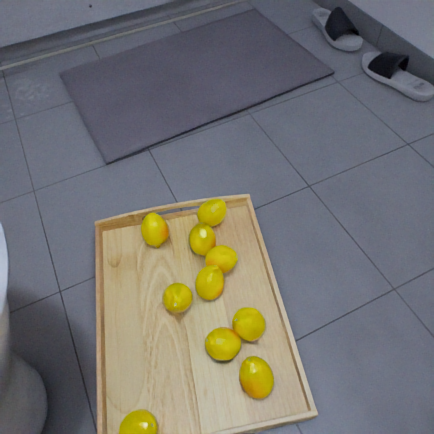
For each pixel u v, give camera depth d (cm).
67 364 75.8
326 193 98.1
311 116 115.3
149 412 64.1
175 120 114.4
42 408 68.2
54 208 98.7
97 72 130.1
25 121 119.0
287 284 83.9
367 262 86.3
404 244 88.6
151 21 151.1
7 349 43.6
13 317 82.0
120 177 104.0
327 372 73.1
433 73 117.5
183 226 92.2
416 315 78.8
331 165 103.6
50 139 113.8
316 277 84.6
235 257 80.0
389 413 68.7
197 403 69.6
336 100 119.1
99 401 67.8
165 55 134.4
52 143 112.8
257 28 142.1
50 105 123.1
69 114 120.1
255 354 74.2
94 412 70.6
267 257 83.2
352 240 89.8
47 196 101.1
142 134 111.5
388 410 69.0
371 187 98.7
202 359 74.0
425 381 71.5
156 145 110.6
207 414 68.5
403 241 89.1
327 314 79.7
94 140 111.1
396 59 117.1
